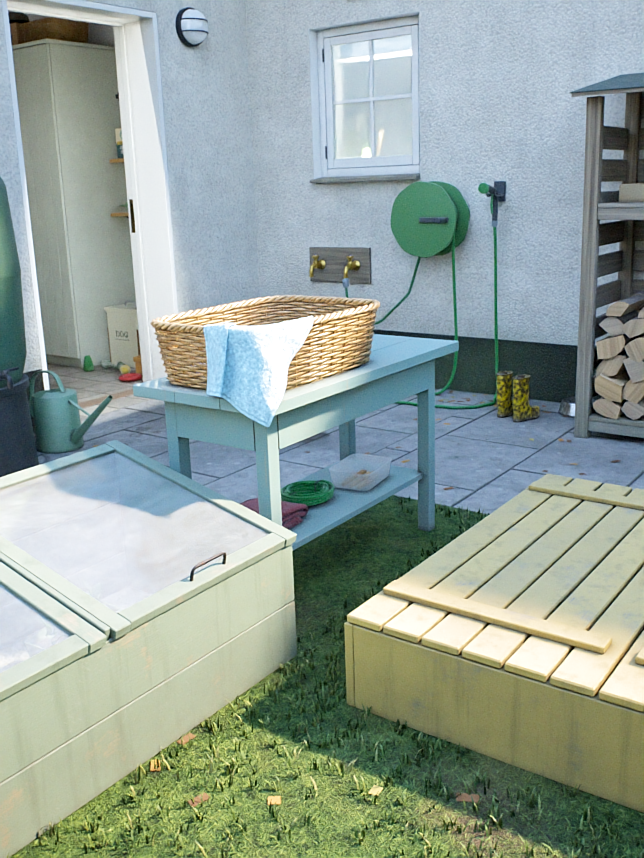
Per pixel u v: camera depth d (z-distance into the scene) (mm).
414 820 1573
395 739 1790
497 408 4406
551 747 1646
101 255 5755
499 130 4322
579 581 1994
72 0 4095
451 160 4509
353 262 4973
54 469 2169
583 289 3692
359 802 1625
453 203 4468
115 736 1681
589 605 1874
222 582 1882
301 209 5135
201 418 2244
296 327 2108
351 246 4991
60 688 1556
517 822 1557
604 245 4151
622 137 3849
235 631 1939
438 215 4391
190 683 1839
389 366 2438
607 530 2268
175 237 4831
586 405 3803
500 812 1584
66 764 1589
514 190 4349
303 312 2629
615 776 1580
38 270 5747
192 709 1854
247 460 3701
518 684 1658
